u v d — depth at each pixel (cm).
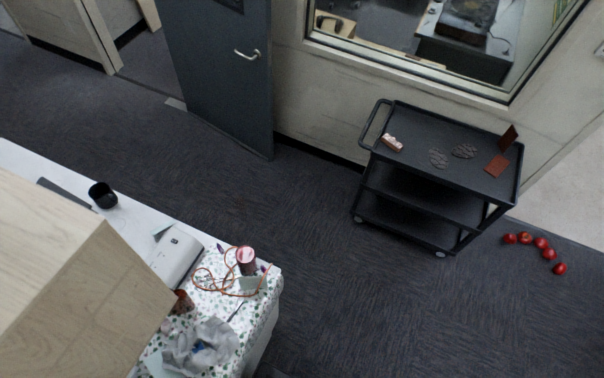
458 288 231.5
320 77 219.8
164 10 219.0
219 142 287.4
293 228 248.6
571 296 232.9
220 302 129.9
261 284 130.2
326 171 277.5
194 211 251.5
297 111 253.4
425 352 208.9
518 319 222.6
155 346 120.6
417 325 217.1
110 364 67.7
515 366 207.5
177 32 227.4
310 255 238.2
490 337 215.7
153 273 69.4
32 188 51.6
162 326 120.6
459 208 206.7
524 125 185.7
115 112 298.8
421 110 202.6
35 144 275.8
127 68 329.8
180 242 131.9
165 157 276.1
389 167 220.4
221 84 240.0
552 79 161.8
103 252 52.3
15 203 50.1
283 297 221.8
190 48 231.5
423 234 234.0
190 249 131.7
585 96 161.4
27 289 43.7
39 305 44.6
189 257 131.3
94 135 284.0
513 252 248.1
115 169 267.3
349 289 227.0
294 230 247.8
